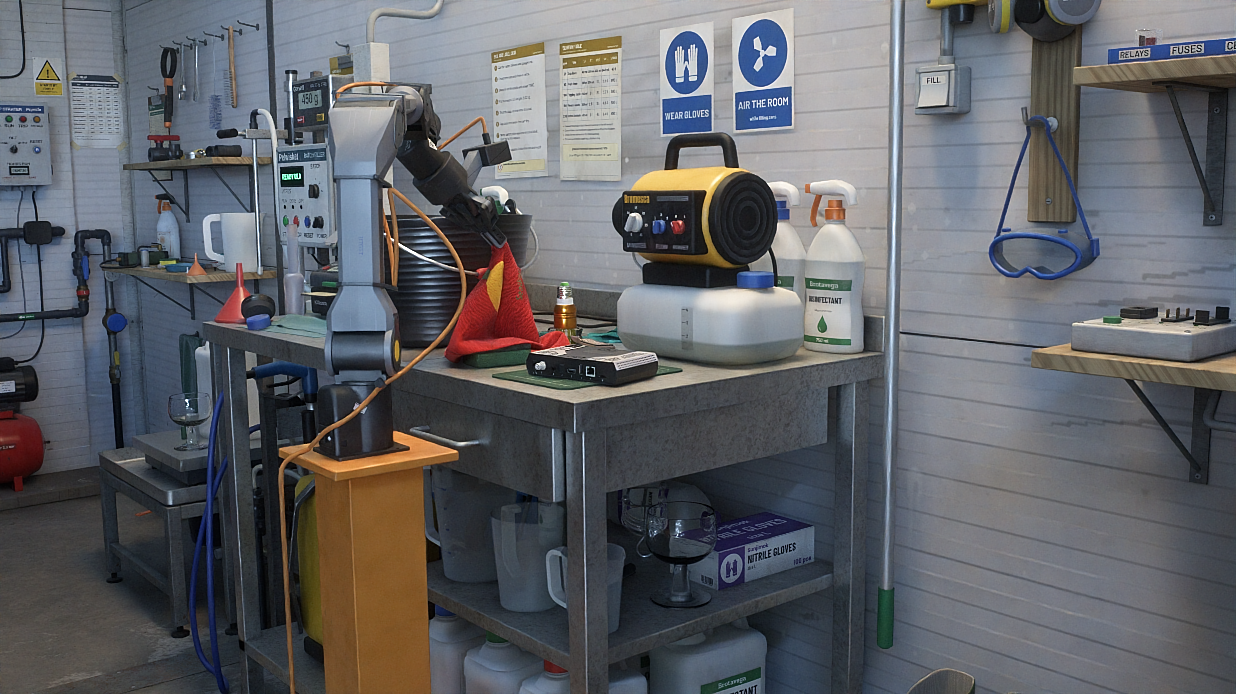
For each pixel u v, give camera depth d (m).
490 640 1.857
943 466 1.878
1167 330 1.336
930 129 1.838
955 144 1.806
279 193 3.015
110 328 4.668
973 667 1.866
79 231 4.613
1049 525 1.740
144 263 4.056
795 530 2.000
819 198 1.935
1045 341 1.718
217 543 3.796
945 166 1.823
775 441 1.848
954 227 1.821
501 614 1.798
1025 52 1.699
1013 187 1.690
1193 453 1.557
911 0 1.842
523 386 1.625
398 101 1.440
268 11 3.658
